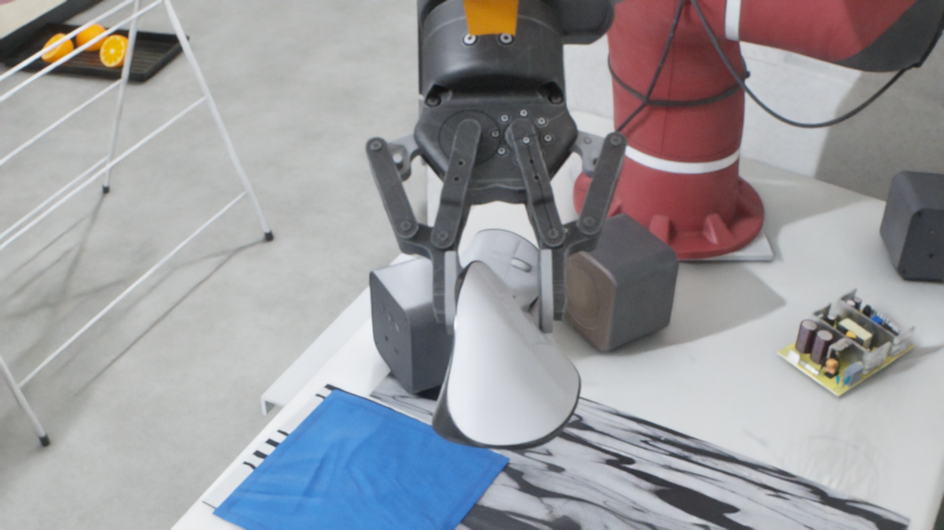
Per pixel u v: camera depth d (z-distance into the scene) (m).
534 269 1.148
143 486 2.215
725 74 1.098
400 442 1.033
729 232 1.206
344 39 3.493
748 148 1.486
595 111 1.574
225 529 0.976
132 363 2.460
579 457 1.019
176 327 2.537
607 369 1.099
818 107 1.392
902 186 1.156
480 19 0.568
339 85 3.279
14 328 2.559
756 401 1.066
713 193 1.186
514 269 1.143
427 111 0.602
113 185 2.949
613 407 1.064
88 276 2.679
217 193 2.900
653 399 1.070
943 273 1.176
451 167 0.588
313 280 2.635
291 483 1.004
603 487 0.994
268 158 3.008
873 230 1.258
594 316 1.091
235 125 3.137
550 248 0.585
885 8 0.886
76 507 2.184
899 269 1.178
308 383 1.099
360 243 2.729
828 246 1.235
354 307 1.199
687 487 0.992
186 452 2.274
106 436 2.311
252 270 2.669
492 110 0.597
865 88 1.342
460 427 0.546
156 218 2.833
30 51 3.548
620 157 0.586
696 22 0.980
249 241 2.749
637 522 0.966
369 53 3.419
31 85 3.381
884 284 1.188
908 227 1.139
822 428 1.040
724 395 1.072
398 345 1.052
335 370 1.107
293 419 1.061
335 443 1.034
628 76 1.112
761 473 1.001
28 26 3.572
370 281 1.068
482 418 0.541
